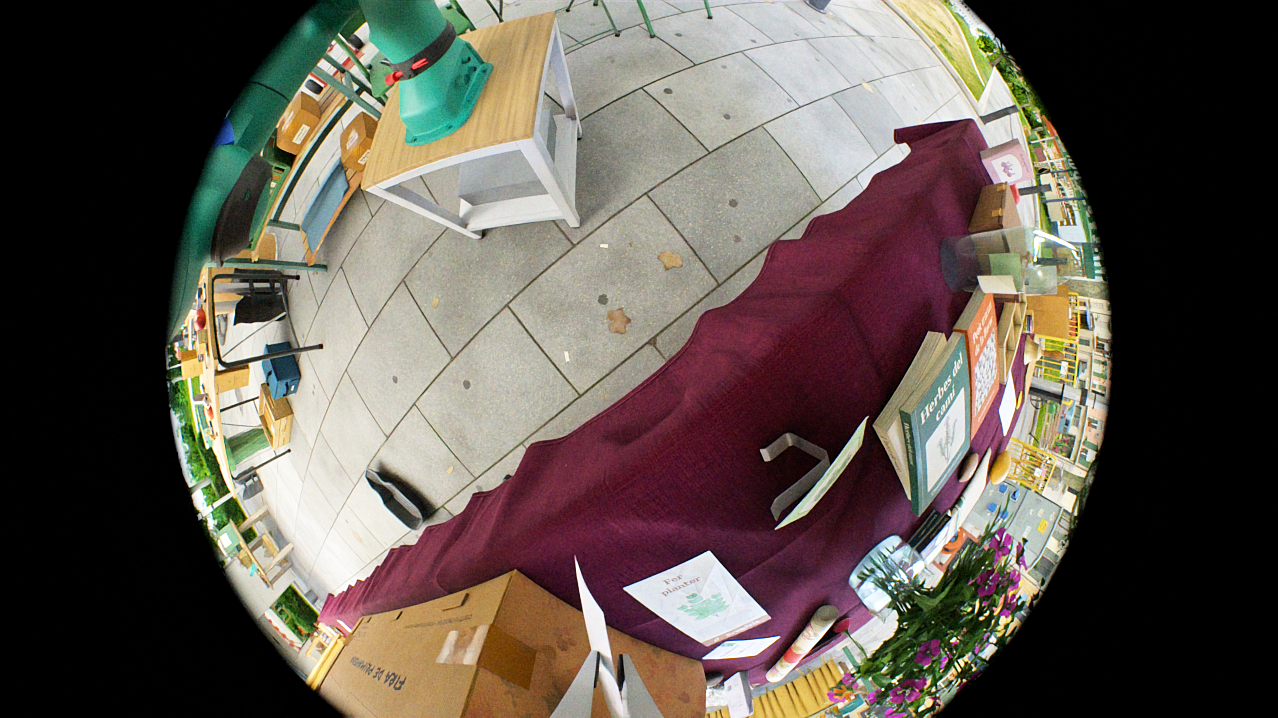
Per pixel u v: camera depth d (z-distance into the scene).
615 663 0.189
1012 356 0.215
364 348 0.887
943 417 0.190
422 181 0.821
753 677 0.306
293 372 0.804
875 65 0.798
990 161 0.169
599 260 0.907
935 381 0.182
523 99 0.328
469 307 0.901
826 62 0.809
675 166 0.879
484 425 0.954
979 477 0.271
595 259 0.906
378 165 0.319
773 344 0.222
